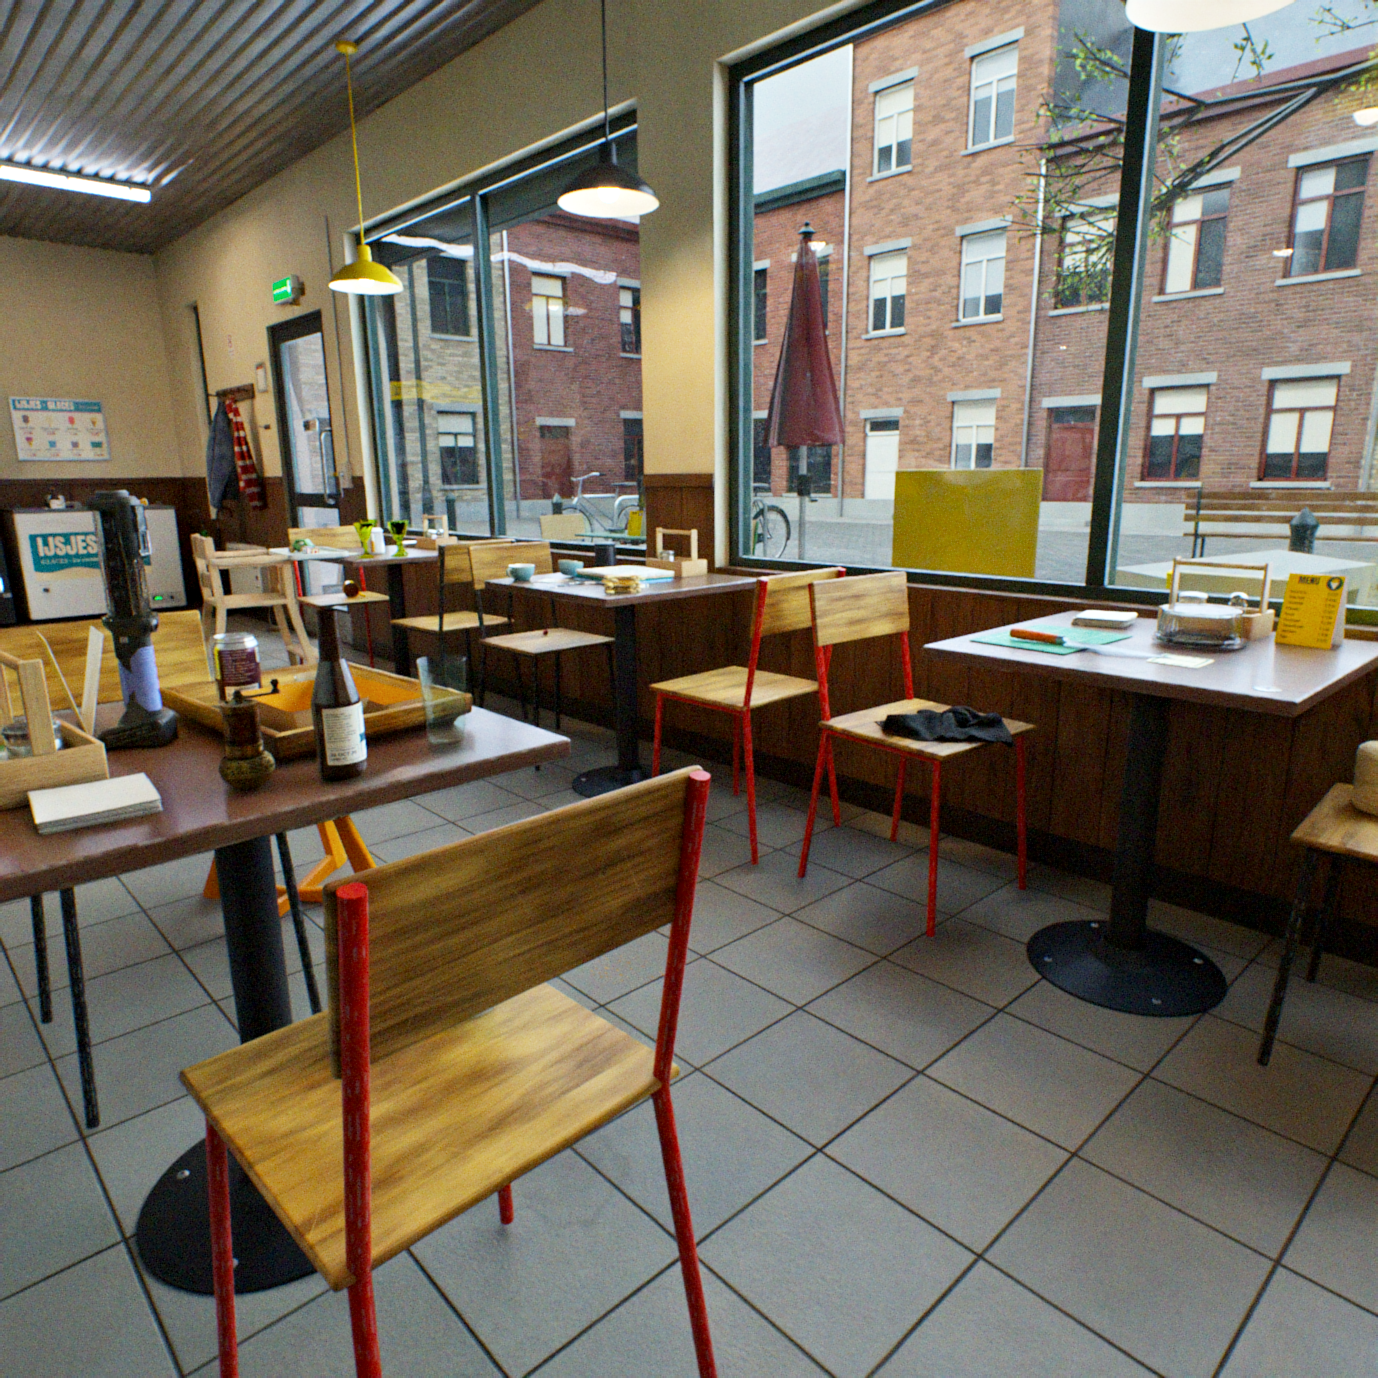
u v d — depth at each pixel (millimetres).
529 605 4439
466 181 4325
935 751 2172
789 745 3337
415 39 3983
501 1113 958
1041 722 2609
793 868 2663
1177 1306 1262
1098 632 2090
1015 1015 1937
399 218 4872
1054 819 2628
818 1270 1324
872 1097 1688
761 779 3434
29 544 7034
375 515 5606
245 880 1339
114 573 1233
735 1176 1502
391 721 1293
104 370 7710
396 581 4521
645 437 3633
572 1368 1183
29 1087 1738
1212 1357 1189
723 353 3319
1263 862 2245
